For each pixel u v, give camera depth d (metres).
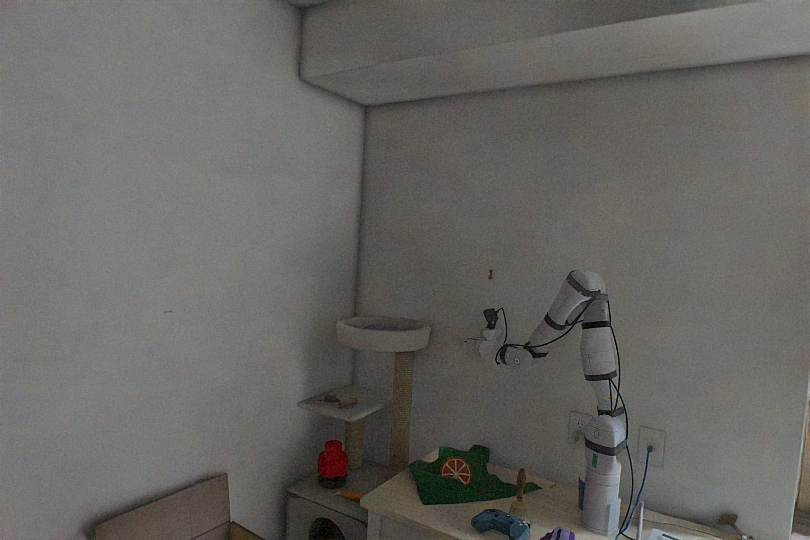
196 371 1.554
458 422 1.948
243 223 1.661
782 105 1.368
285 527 1.941
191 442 1.558
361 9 1.654
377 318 1.996
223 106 1.559
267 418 1.819
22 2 1.094
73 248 1.229
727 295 1.454
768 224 1.395
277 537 1.908
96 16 1.227
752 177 1.412
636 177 1.579
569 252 1.700
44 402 1.200
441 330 1.977
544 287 1.750
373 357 2.162
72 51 1.189
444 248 1.959
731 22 1.179
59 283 1.209
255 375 1.756
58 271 1.205
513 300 1.813
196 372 1.554
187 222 1.488
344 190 2.079
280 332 1.840
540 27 1.334
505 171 1.815
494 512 1.410
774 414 1.399
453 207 1.933
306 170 1.885
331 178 2.006
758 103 1.398
